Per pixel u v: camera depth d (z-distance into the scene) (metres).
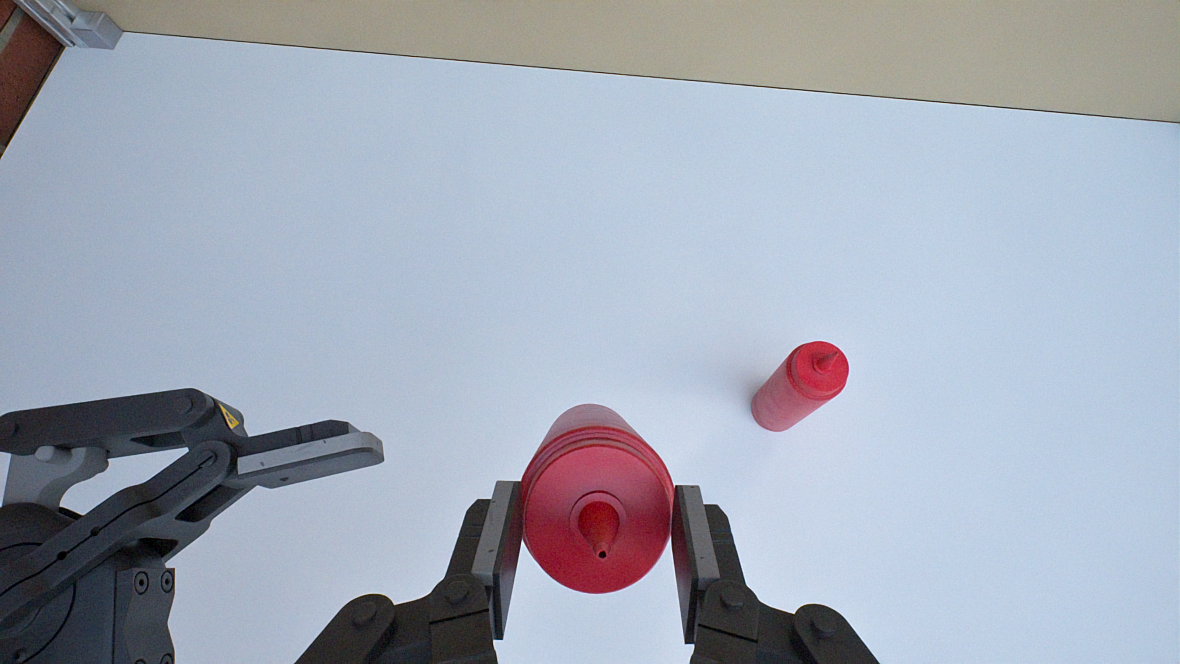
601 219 0.749
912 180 0.751
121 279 0.746
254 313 0.723
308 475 0.190
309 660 0.114
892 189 0.747
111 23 0.871
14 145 0.826
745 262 0.720
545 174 0.775
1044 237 0.716
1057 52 0.695
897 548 0.603
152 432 0.178
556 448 0.192
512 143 0.794
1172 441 0.629
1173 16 0.634
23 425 0.174
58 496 0.181
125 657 0.156
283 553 0.625
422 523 0.630
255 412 0.680
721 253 0.726
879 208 0.739
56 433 0.174
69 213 0.784
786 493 0.626
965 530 0.607
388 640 0.123
